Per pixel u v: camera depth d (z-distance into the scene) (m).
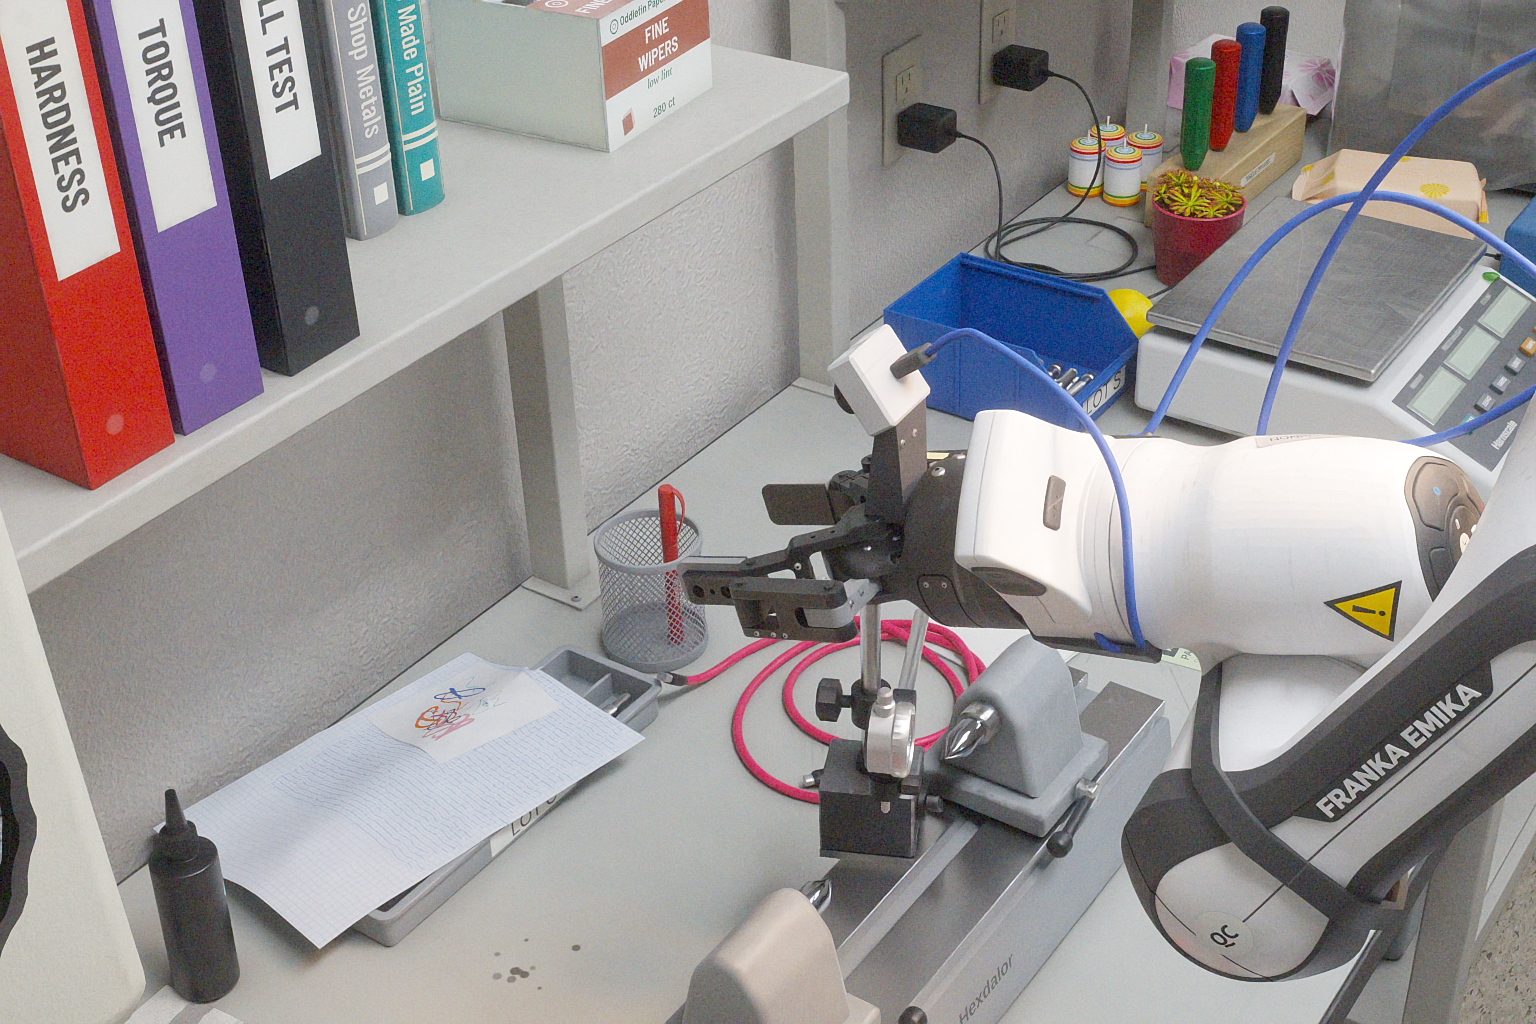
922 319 1.846
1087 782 1.289
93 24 0.849
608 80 1.200
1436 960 1.964
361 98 1.091
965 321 1.993
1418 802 0.725
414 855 1.357
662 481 1.799
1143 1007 1.262
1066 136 2.363
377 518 1.553
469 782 1.417
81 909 0.562
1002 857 1.261
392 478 1.554
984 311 1.974
